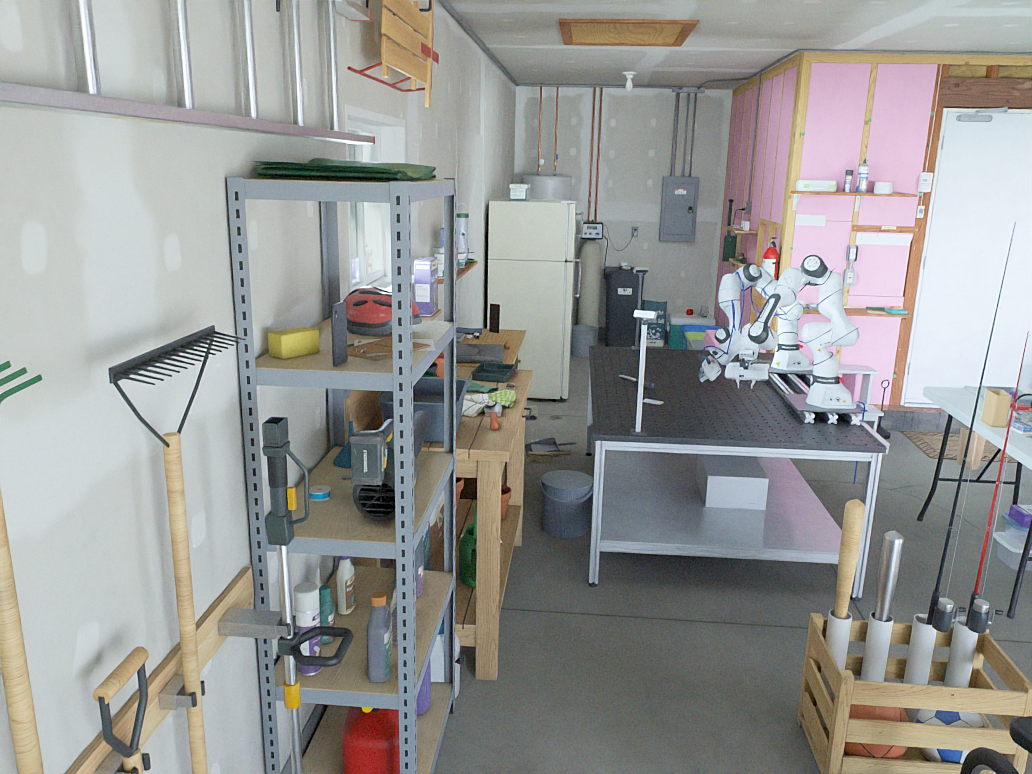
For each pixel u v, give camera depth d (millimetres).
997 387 4241
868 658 2695
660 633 3375
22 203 1172
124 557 1478
